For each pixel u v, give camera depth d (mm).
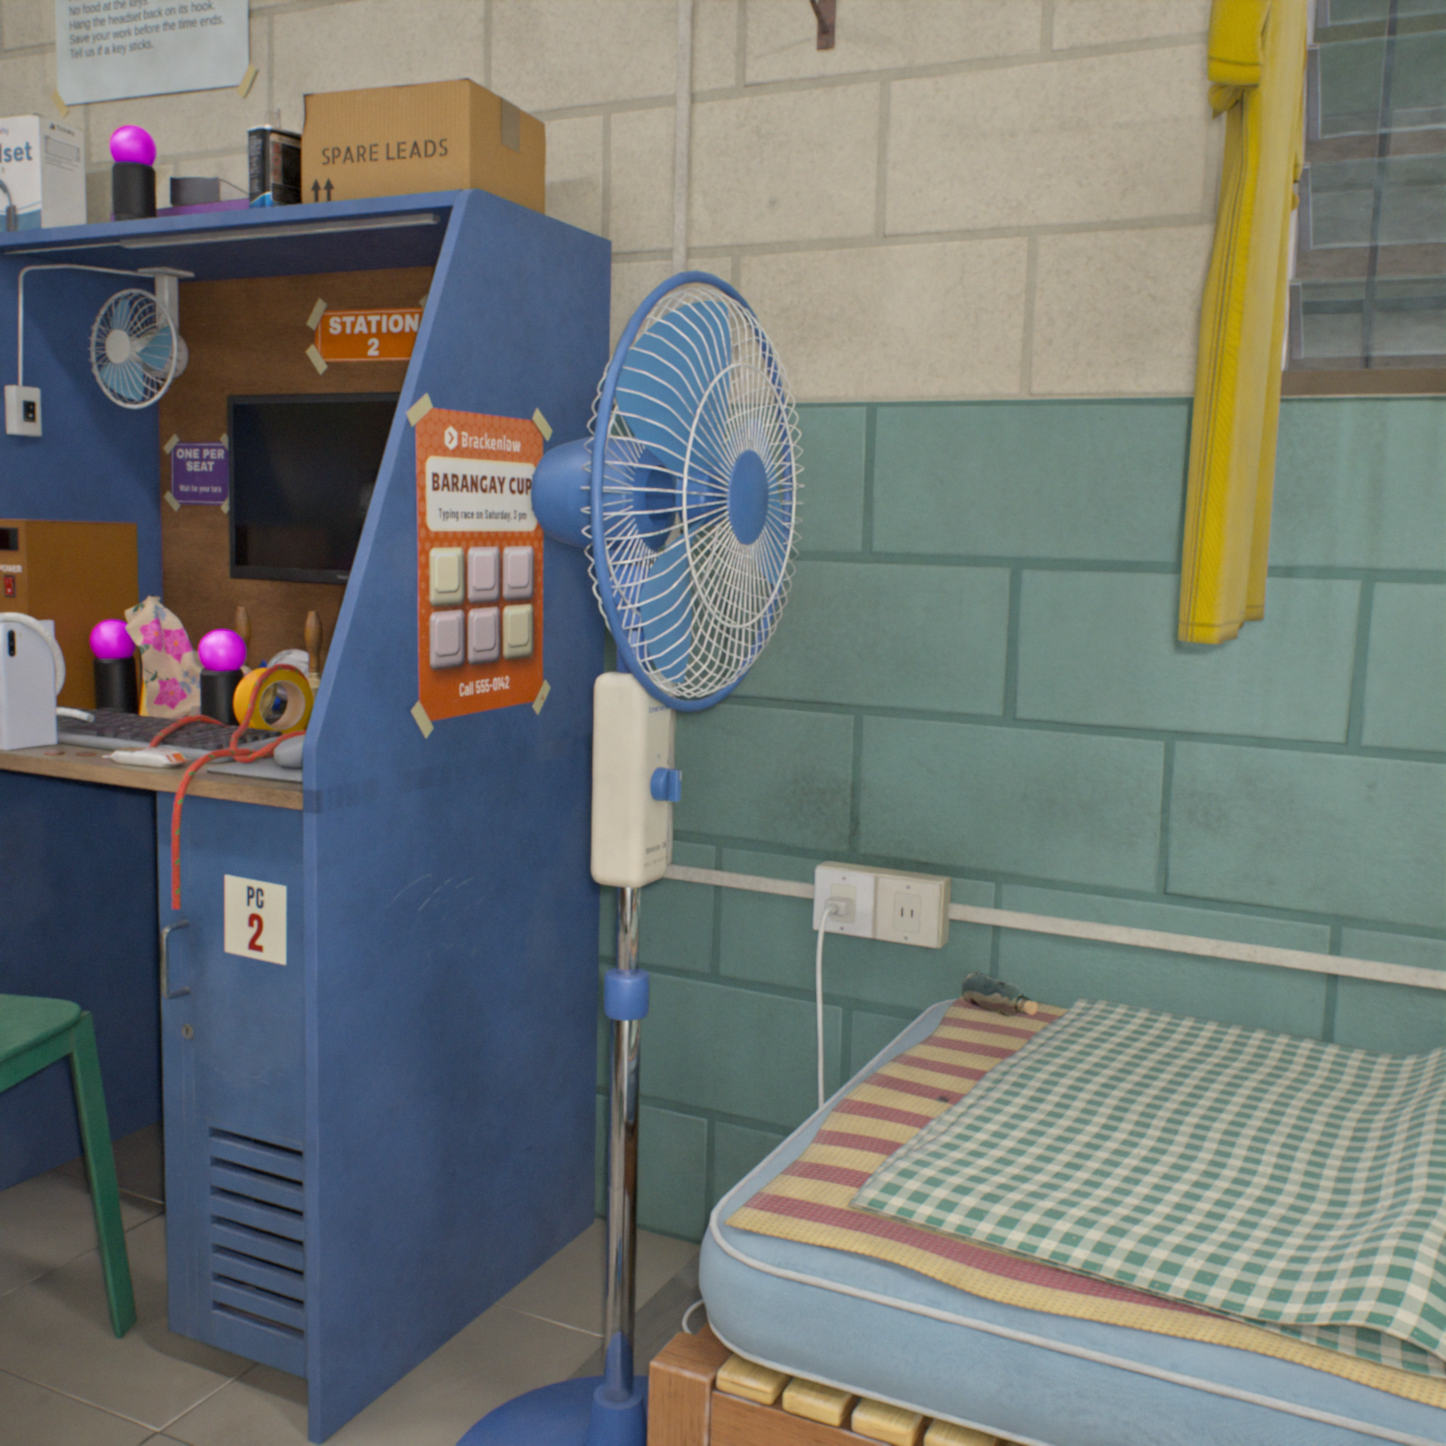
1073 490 1737
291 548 2124
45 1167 2247
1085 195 1696
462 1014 1782
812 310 1857
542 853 1920
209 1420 1640
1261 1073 1503
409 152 1777
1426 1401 951
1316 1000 1677
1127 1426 1007
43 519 2150
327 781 1522
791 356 1876
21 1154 2205
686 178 1905
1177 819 1723
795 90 1839
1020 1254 1124
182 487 2320
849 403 1850
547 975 1957
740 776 1970
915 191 1783
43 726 1770
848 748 1897
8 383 2079
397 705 1618
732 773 1975
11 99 2437
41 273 2113
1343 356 3085
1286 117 1320
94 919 2294
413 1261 1730
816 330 1858
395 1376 1716
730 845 1990
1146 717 1726
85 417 2203
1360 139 3028
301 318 2183
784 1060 1986
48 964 2222
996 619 1793
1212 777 1701
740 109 1872
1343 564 1616
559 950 1980
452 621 1695
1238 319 1140
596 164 1971
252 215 1812
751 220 1881
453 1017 1765
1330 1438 951
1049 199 1714
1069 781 1776
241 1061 1639
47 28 2384
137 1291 1908
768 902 1973
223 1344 1698
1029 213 1726
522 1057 1916
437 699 1681
